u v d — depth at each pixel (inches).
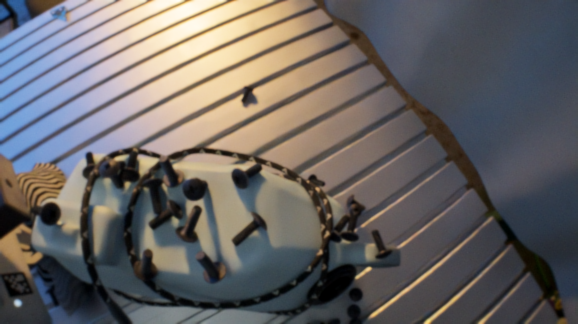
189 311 11.54
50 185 11.30
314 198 8.75
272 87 15.77
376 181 13.80
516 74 9.88
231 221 7.21
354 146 14.48
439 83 13.60
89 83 16.00
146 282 6.59
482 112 12.32
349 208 12.51
